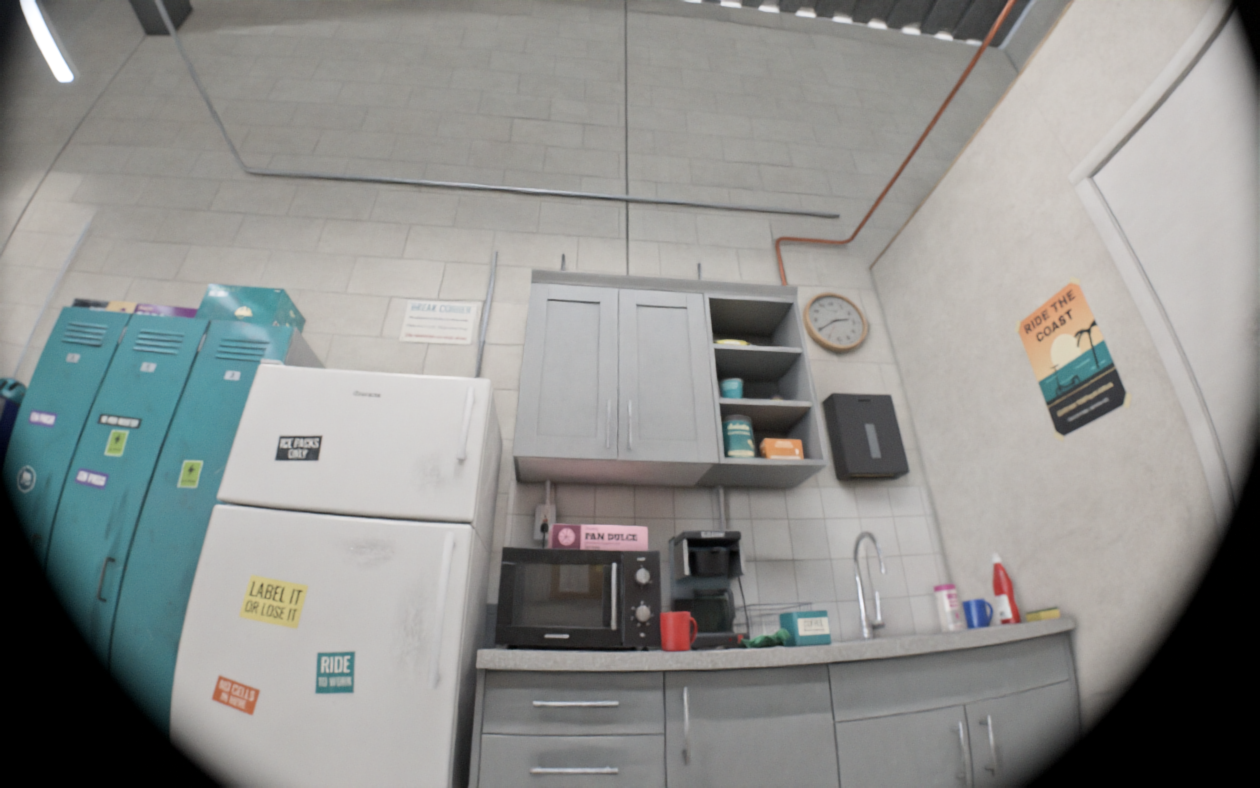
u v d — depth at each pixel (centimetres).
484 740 121.9
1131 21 144.7
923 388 240.1
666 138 330.2
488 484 174.6
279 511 137.4
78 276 234.3
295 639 121.4
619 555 162.4
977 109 389.3
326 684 117.1
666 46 382.0
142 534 144.3
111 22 338.7
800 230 302.1
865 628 188.2
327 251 259.6
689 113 345.3
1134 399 140.3
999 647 144.3
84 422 158.7
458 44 357.3
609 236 284.4
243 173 279.3
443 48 353.3
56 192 257.9
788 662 135.6
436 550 137.5
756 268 284.1
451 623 128.6
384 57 342.3
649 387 206.3
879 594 202.5
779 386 243.8
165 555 142.5
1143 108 140.7
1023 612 168.6
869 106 372.5
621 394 202.6
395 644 124.3
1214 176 119.8
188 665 113.3
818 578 204.1
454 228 275.7
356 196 279.6
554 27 379.3
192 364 175.7
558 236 280.6
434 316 247.3
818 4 423.5
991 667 141.1
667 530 208.5
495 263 264.0
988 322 203.5
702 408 203.3
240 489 138.4
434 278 258.6
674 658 133.9
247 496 137.7
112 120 289.6
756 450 227.6
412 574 133.6
